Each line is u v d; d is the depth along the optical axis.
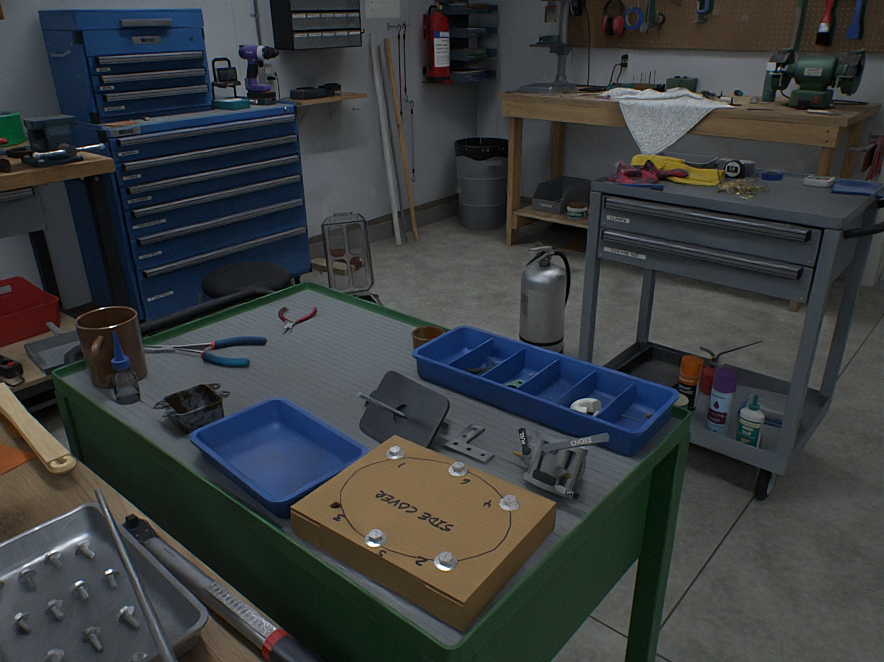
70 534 0.756
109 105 2.678
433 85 4.492
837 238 1.643
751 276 1.804
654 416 0.829
